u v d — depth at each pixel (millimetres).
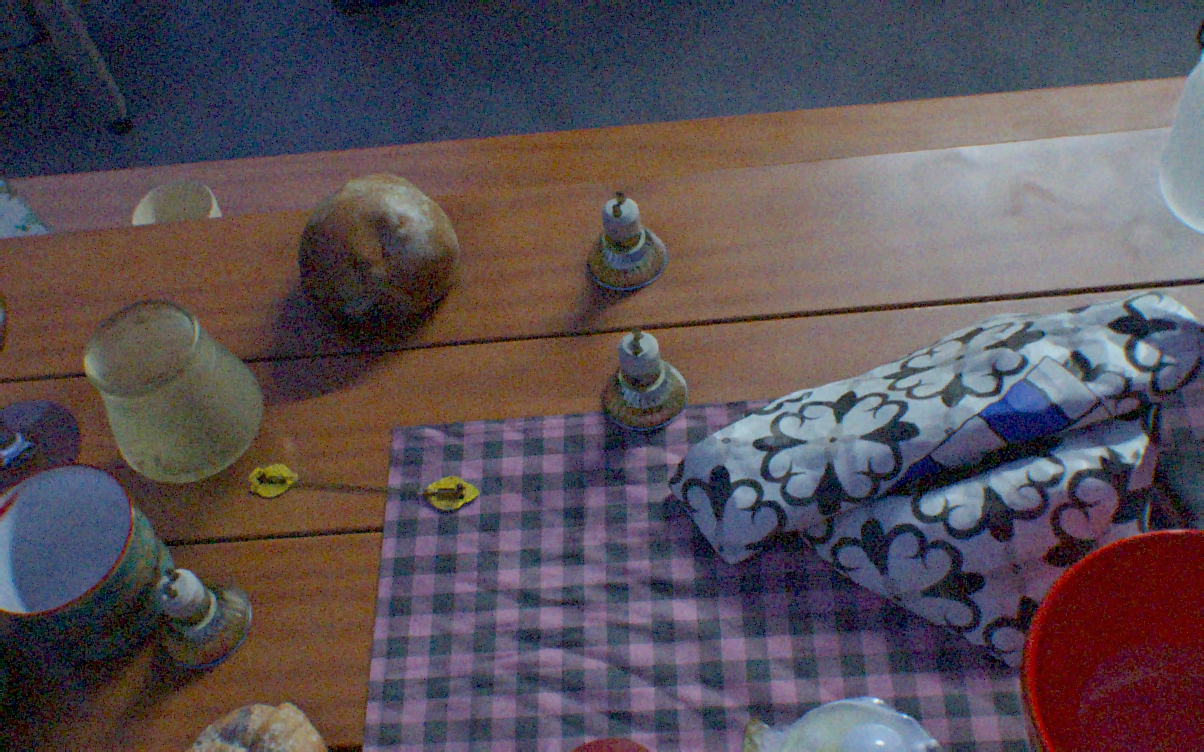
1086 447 646
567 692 669
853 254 803
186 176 1359
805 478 675
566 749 652
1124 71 1904
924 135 1254
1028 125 1243
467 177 1304
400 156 1333
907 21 2023
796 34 2040
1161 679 611
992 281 778
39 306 870
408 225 791
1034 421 648
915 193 823
